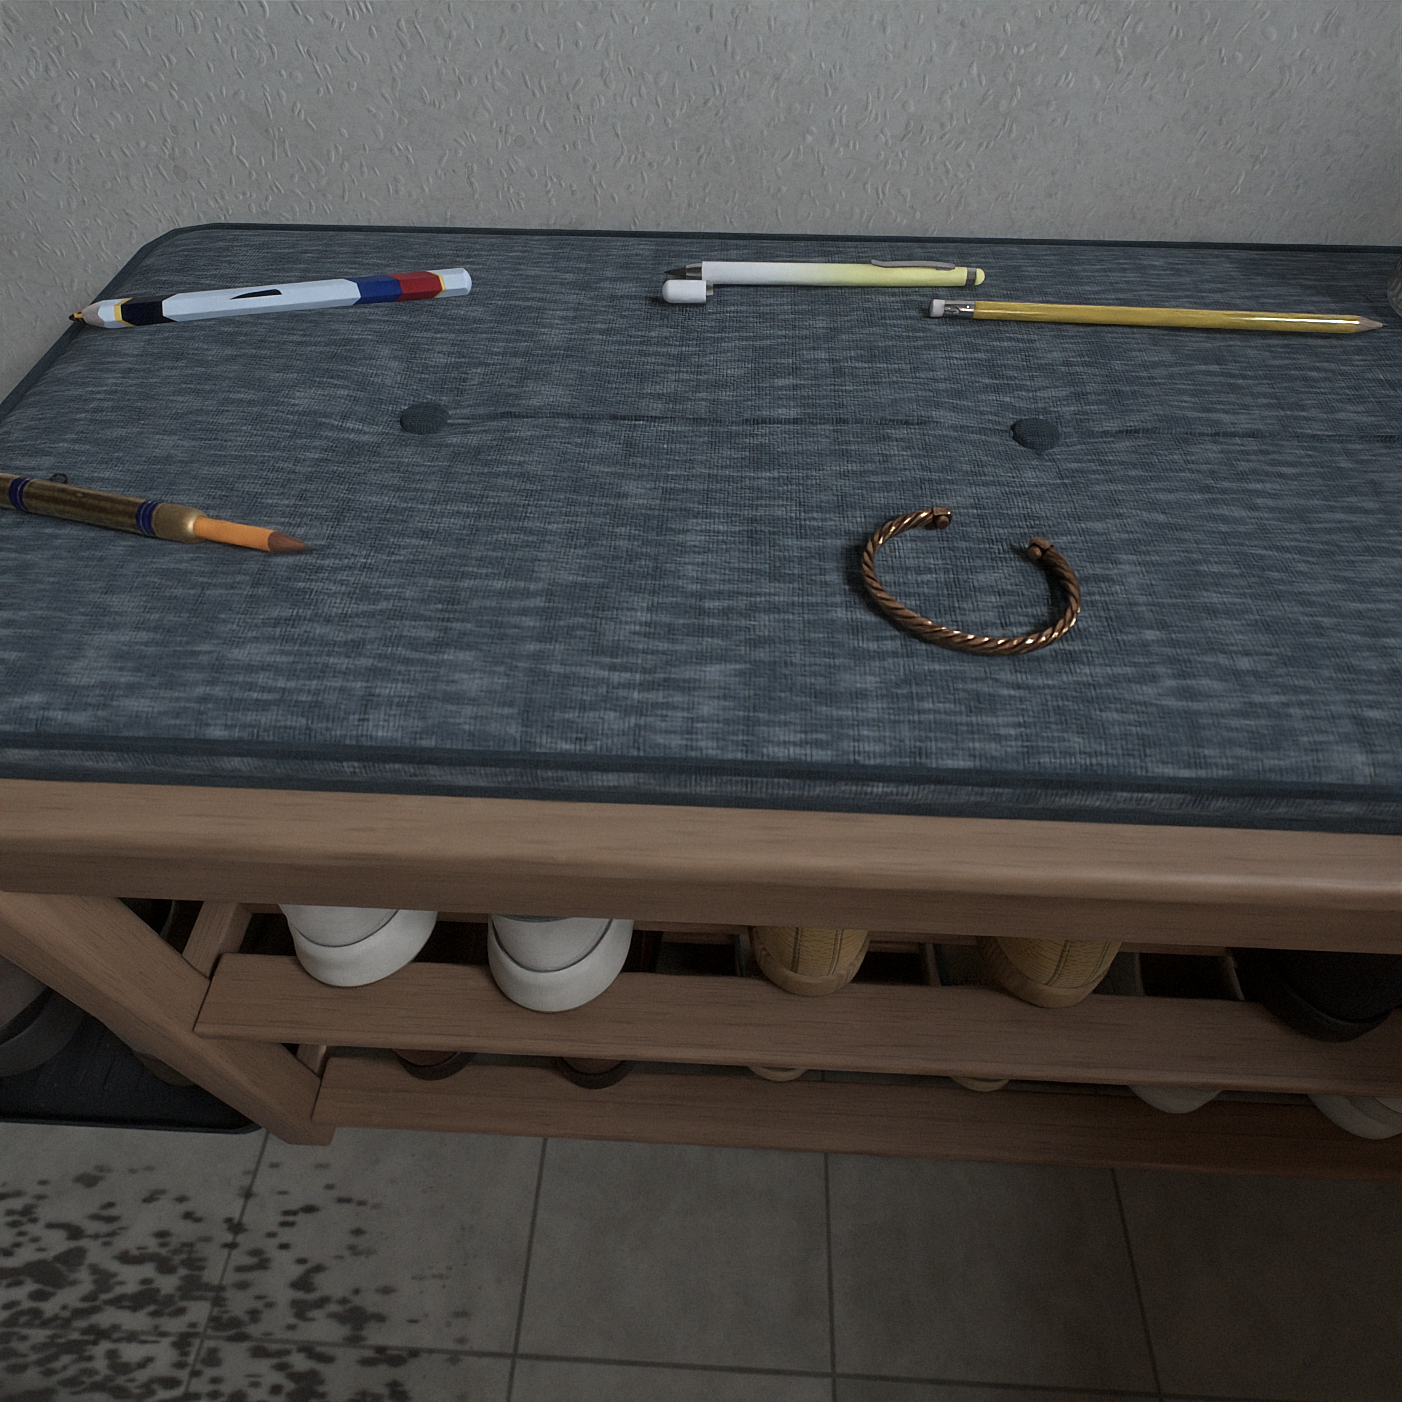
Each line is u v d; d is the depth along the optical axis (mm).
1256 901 265
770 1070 607
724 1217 620
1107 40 435
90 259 543
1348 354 381
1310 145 466
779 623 286
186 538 301
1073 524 313
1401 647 278
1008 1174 637
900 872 263
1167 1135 602
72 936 380
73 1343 576
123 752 265
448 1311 587
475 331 392
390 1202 626
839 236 454
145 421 349
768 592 294
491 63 454
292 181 503
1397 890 259
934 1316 586
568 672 273
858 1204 625
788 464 338
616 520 318
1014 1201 626
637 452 344
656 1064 683
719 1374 567
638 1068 681
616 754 262
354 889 325
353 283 396
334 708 267
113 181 507
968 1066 456
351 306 402
